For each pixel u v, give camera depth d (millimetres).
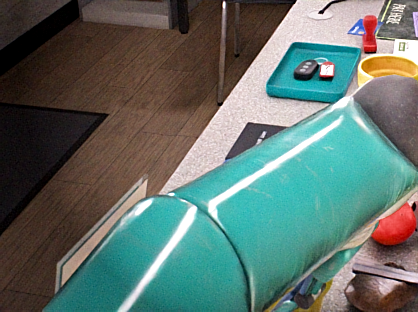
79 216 2669
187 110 3330
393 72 1385
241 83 1492
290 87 1471
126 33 4043
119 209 789
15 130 3160
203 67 3699
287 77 1508
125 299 322
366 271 961
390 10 1829
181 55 3814
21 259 2469
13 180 2846
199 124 3226
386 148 465
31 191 2789
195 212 356
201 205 366
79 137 3117
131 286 327
